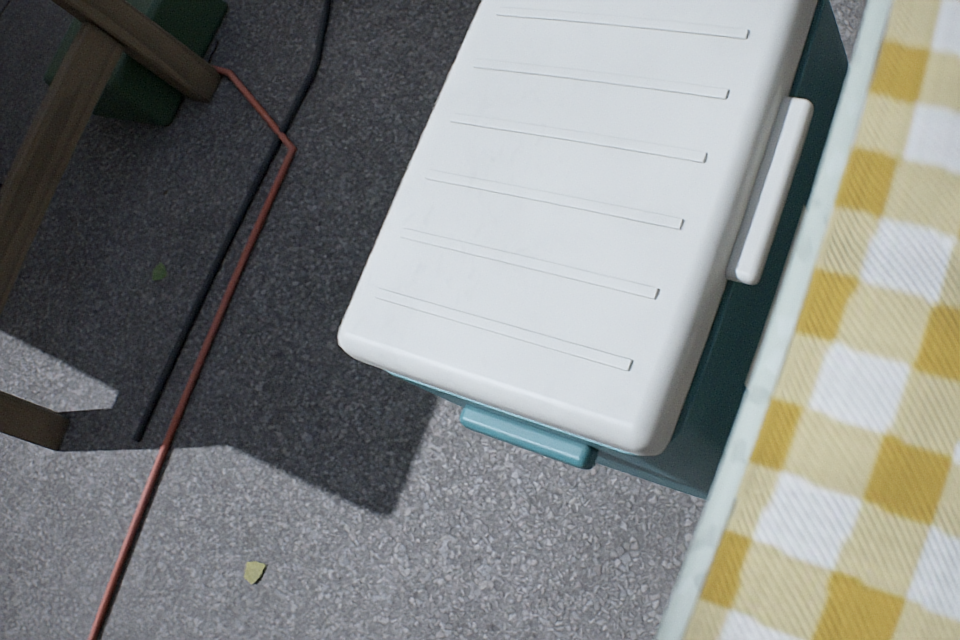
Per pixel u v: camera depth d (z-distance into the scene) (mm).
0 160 1771
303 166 1352
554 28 803
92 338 1453
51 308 1531
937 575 140
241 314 1315
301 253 1299
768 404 162
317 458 1177
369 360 795
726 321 711
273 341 1272
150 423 1333
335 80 1380
